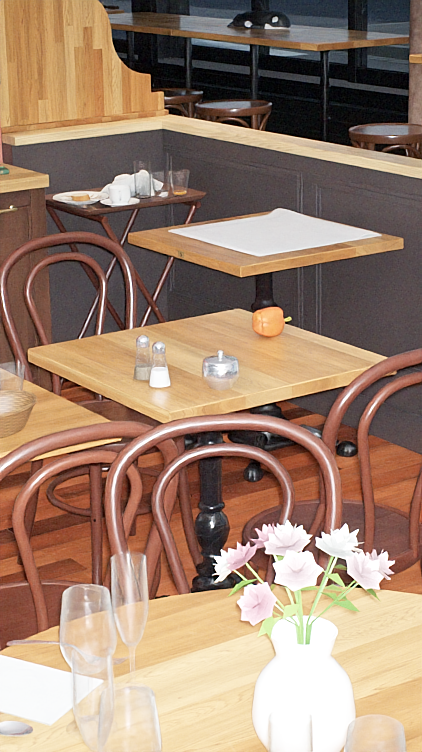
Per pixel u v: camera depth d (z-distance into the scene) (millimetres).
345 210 5618
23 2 6121
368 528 3427
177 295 6591
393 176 5377
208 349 4005
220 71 9749
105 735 2192
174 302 6646
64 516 5011
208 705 2268
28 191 5665
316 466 5400
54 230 6311
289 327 4191
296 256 5026
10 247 5683
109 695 2302
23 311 5770
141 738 2183
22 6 6123
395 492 5153
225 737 2181
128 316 4621
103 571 4599
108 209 5838
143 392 3672
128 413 4515
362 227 5558
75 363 3909
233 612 2559
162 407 3563
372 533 3432
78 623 2531
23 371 4444
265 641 2458
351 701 2081
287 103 9092
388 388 3295
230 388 3686
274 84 9312
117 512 2902
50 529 4910
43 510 5063
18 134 6146
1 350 5755
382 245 5210
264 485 5237
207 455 2925
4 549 4767
